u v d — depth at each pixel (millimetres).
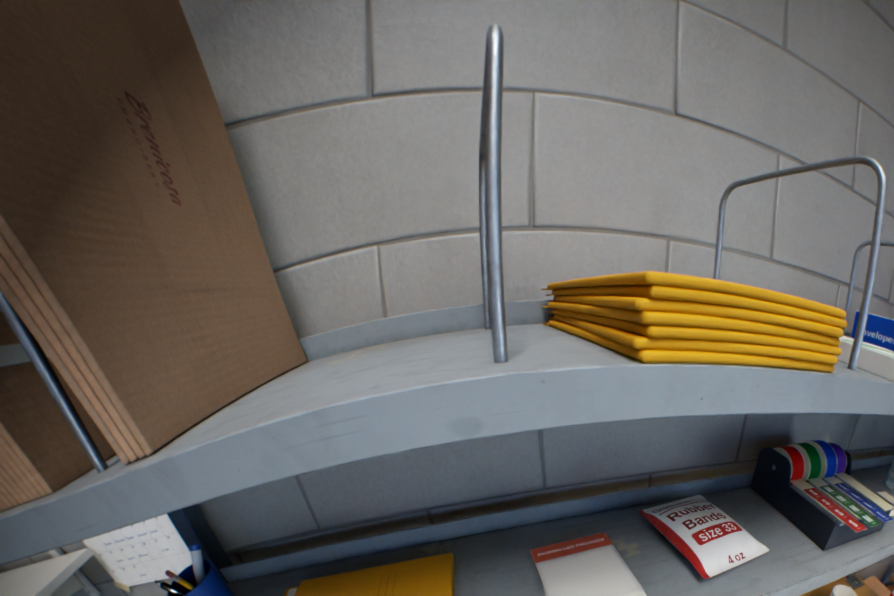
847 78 269
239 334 186
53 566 211
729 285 163
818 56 244
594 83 254
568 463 596
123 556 317
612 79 254
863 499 551
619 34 210
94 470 98
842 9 186
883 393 249
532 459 570
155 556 355
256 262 200
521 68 220
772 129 331
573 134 297
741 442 698
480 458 537
